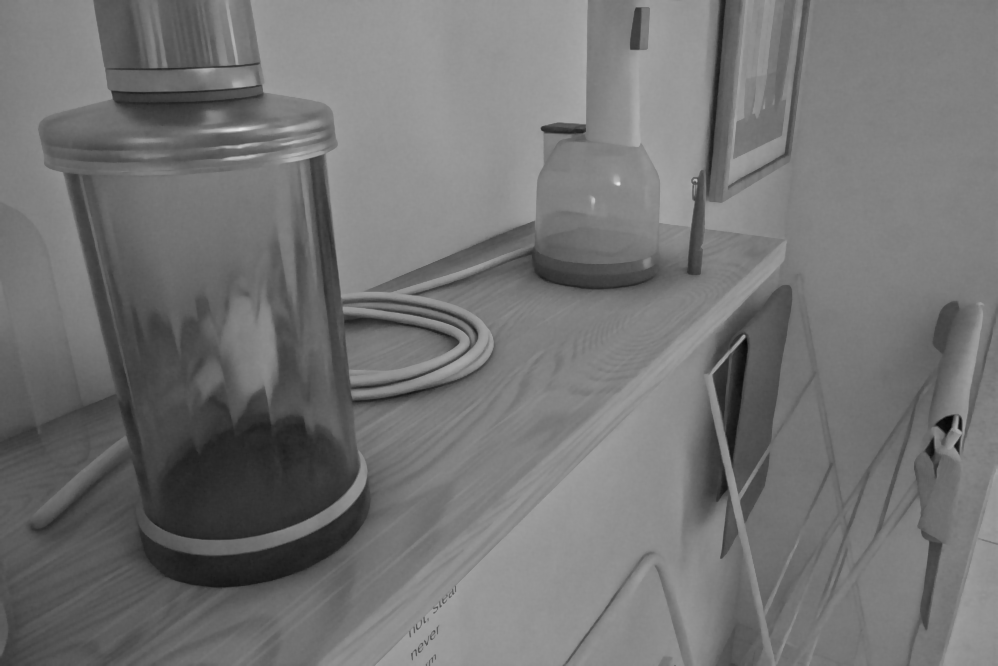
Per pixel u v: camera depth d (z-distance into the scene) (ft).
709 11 3.531
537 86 2.397
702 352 4.545
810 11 5.112
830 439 5.879
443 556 0.957
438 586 0.960
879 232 5.410
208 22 0.743
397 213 1.950
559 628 3.472
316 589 0.896
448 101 2.035
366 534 0.991
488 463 1.146
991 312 5.197
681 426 4.480
